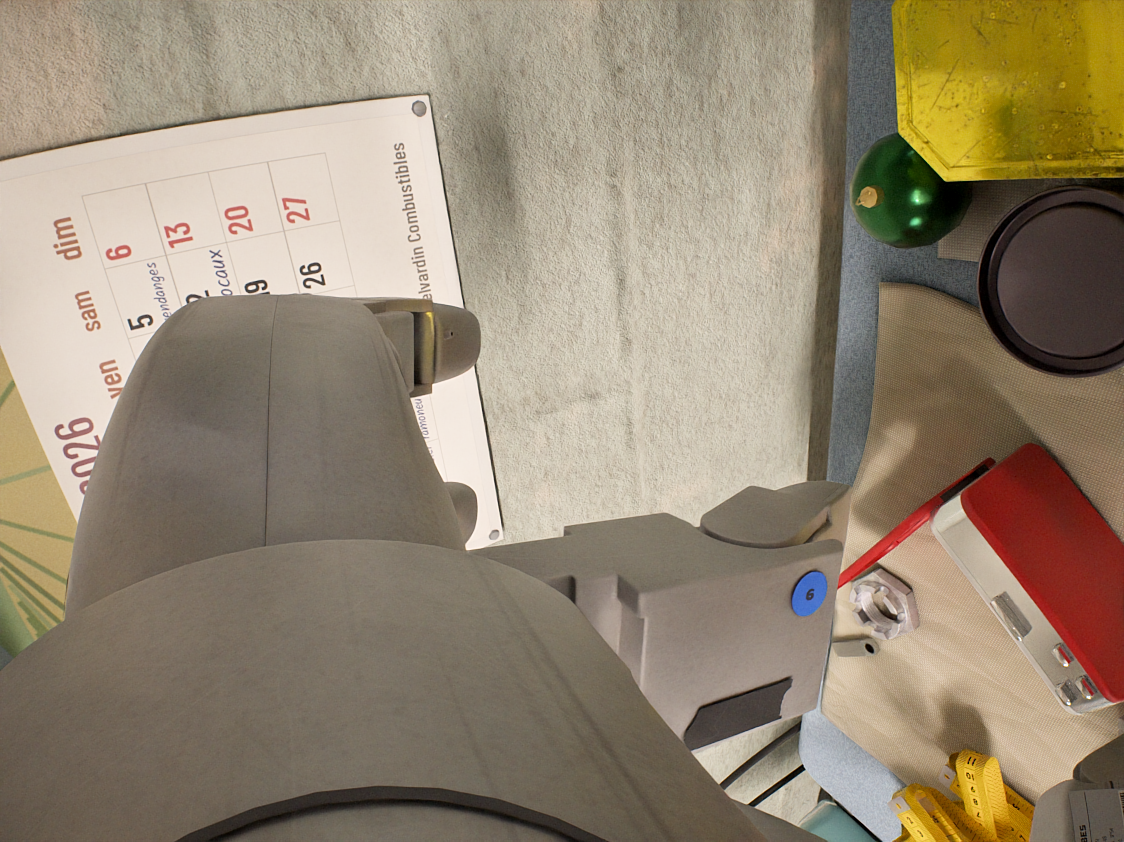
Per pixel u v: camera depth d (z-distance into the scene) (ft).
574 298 1.239
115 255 0.824
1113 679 0.785
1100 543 0.925
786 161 1.408
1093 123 0.627
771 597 0.272
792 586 0.277
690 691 0.263
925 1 0.744
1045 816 0.473
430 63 0.972
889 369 1.262
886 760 1.565
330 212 0.953
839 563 0.287
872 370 1.311
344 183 0.951
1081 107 0.633
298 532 0.170
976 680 1.270
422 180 1.008
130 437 0.191
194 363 0.221
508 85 1.045
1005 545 0.875
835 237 1.569
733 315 1.467
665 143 1.235
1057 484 0.975
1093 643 0.812
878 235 1.019
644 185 1.241
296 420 0.208
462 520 0.644
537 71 1.062
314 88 0.901
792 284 1.537
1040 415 1.021
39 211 0.760
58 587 0.904
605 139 1.167
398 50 0.942
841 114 1.455
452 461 1.193
